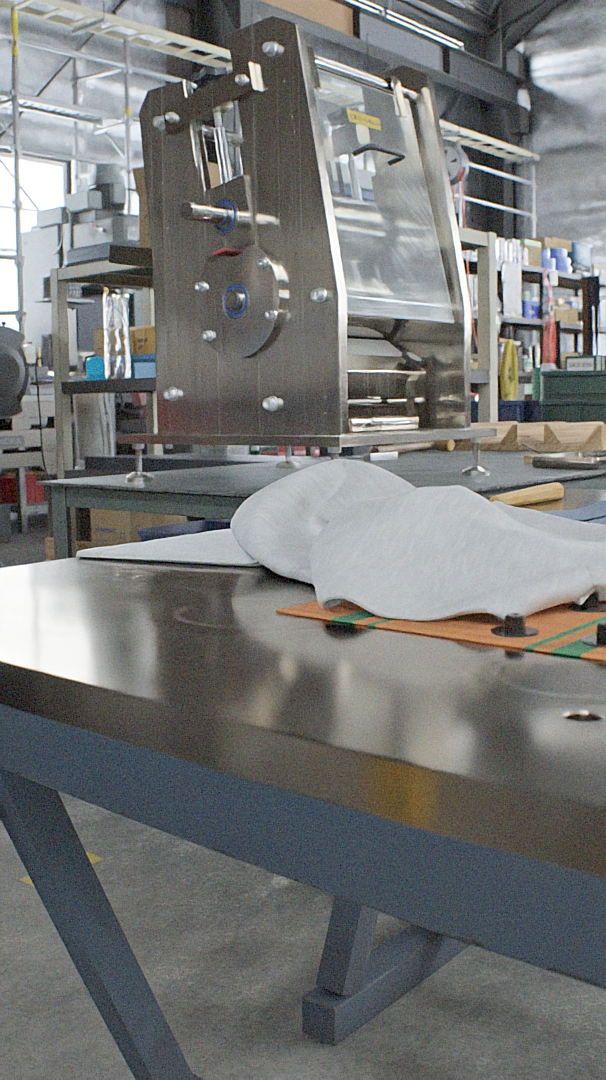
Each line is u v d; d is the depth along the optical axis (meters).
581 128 14.456
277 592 0.689
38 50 9.489
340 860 0.550
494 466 2.279
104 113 8.853
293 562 0.723
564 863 0.325
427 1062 1.215
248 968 1.444
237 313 1.824
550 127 14.756
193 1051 1.247
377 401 2.009
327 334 1.718
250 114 1.772
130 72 8.890
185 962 1.462
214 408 1.900
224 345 1.850
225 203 1.820
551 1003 1.332
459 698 0.437
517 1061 1.210
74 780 0.701
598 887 0.451
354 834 0.542
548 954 0.471
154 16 10.482
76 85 9.212
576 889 0.459
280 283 1.761
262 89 1.749
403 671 0.482
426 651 0.520
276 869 0.583
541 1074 1.182
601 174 14.353
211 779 0.610
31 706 0.502
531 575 0.635
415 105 1.990
